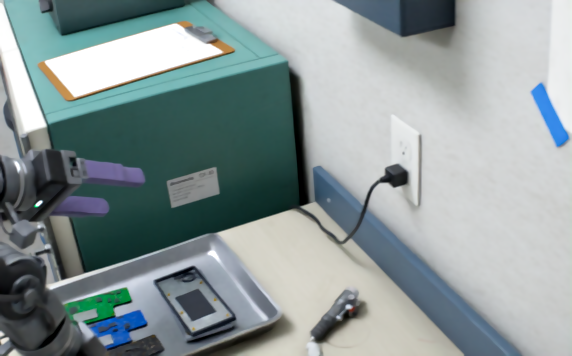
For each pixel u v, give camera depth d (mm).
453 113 923
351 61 1142
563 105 725
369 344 1037
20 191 884
